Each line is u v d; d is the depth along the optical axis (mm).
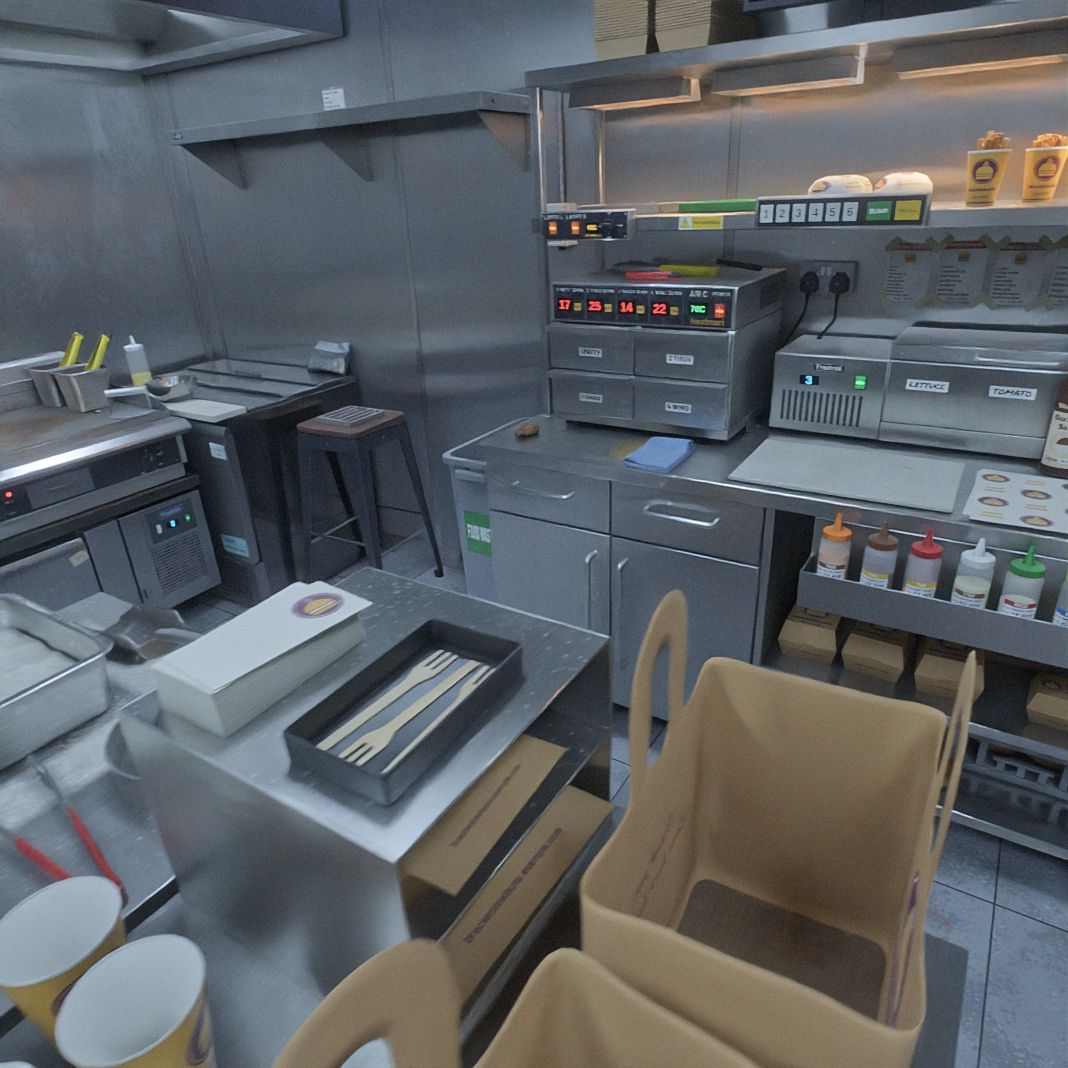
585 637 724
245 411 2791
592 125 2287
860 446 1907
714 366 1856
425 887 596
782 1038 398
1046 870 1793
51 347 3094
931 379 1790
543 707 630
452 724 584
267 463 2915
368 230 2903
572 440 2057
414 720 617
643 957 426
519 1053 391
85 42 2961
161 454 2739
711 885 739
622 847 494
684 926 700
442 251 2756
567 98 2296
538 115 1946
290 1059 243
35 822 855
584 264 2475
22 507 2382
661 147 2203
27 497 2389
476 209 2613
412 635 688
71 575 2538
